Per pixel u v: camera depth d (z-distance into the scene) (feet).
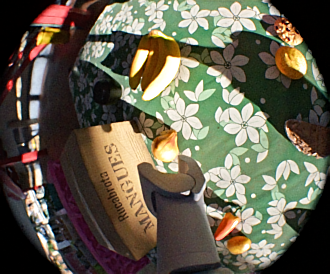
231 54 0.942
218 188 1.193
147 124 1.560
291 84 0.710
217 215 1.225
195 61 1.134
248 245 0.961
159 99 1.420
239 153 1.048
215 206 1.228
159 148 1.217
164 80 1.095
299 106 0.700
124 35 1.575
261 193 0.955
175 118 1.350
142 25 1.384
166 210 0.539
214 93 1.096
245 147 1.013
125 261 5.457
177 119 1.339
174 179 0.655
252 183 1.001
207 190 1.261
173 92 1.316
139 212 1.200
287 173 0.809
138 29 1.428
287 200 0.804
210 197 1.250
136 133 1.587
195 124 1.242
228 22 0.875
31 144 26.016
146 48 1.207
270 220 0.897
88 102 2.300
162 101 1.404
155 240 1.161
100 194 1.047
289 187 0.795
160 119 1.452
